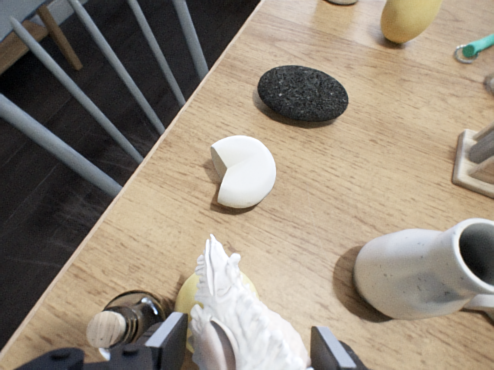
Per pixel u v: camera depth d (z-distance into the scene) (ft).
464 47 1.127
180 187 0.873
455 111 1.021
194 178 0.888
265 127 0.978
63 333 0.698
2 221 3.316
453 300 0.487
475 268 0.519
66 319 0.711
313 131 0.974
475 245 0.495
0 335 2.810
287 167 0.910
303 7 1.265
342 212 0.846
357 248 0.800
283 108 0.922
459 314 0.731
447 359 0.687
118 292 0.740
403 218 0.841
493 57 1.146
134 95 1.529
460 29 1.217
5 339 2.796
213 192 0.868
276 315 0.387
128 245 0.793
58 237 3.244
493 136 0.811
